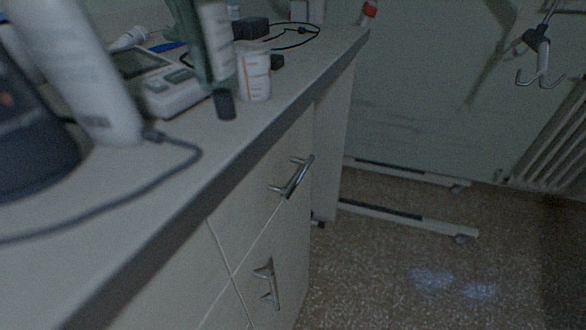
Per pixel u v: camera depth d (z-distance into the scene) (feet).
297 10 3.381
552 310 3.713
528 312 3.684
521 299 3.826
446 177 5.344
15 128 0.604
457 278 4.062
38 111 0.651
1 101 0.573
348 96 3.117
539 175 4.782
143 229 0.616
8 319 0.459
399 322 3.545
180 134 0.952
